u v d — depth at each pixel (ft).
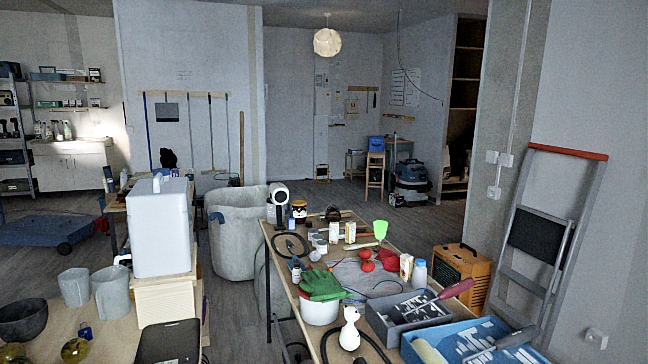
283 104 19.531
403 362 3.237
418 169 15.977
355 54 20.121
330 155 21.054
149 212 3.526
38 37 16.140
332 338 3.536
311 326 3.711
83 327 3.746
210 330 7.638
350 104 20.499
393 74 19.486
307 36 19.094
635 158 5.438
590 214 5.958
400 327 3.389
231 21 13.915
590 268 6.191
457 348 3.275
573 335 6.561
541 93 6.903
